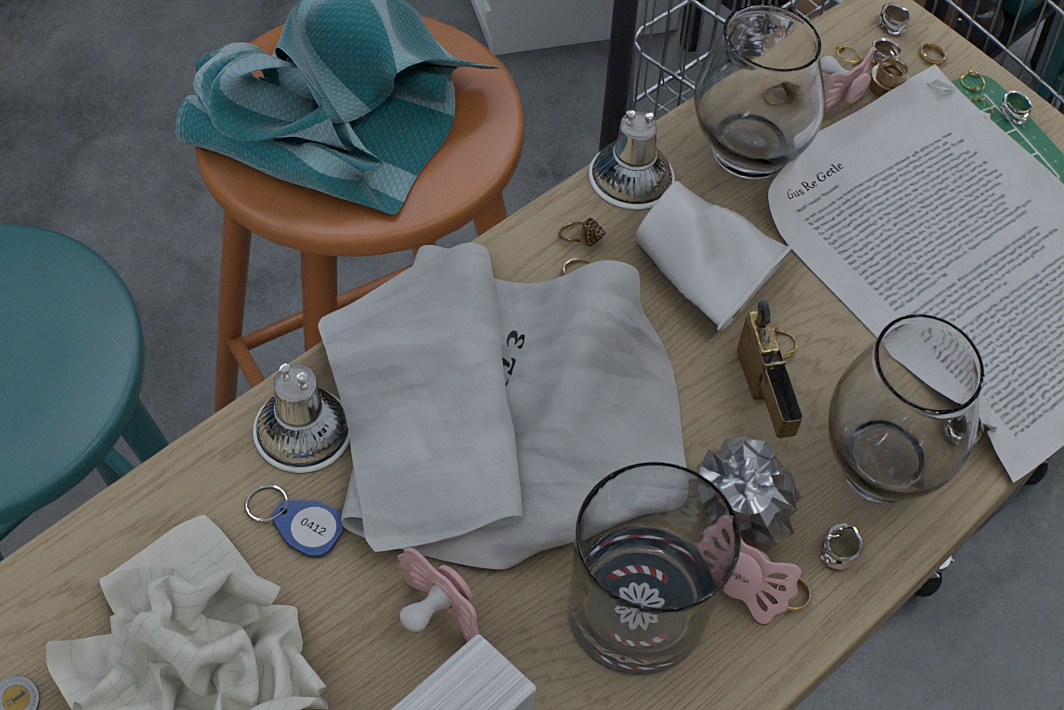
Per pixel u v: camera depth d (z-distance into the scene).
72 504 2.021
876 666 1.838
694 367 0.849
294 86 1.320
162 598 0.719
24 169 2.366
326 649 0.765
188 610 0.719
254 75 1.427
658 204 0.863
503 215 1.447
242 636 0.724
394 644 0.765
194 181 2.330
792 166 0.914
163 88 2.450
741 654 0.752
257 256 2.241
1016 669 1.820
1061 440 0.811
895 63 0.959
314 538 0.795
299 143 1.332
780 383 0.814
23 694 0.754
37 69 2.497
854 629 0.755
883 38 0.978
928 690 1.814
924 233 0.894
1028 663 1.823
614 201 0.915
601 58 2.449
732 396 0.838
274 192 1.341
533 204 0.920
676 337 0.861
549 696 0.745
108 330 1.265
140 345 1.259
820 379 0.842
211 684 0.740
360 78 1.329
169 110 2.420
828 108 0.953
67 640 0.743
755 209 0.912
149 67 2.481
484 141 1.365
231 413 0.845
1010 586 1.887
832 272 0.882
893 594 0.765
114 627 0.759
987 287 0.873
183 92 2.442
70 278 1.299
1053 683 1.804
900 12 1.001
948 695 1.808
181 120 1.347
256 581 0.731
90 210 2.308
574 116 2.375
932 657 1.839
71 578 0.792
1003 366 0.840
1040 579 1.889
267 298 2.197
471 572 0.785
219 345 1.825
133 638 0.721
